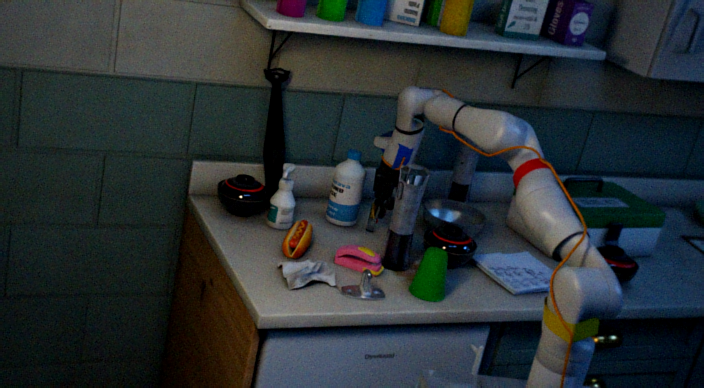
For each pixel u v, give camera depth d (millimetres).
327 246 2321
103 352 2587
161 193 2455
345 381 2136
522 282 2298
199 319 2346
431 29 2368
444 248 2274
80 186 2370
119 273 2506
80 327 2535
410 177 2182
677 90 2923
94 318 2535
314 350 2069
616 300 1679
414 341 2160
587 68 2772
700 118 3007
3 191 2308
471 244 2309
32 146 2287
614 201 2621
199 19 2304
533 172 1887
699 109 2985
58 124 2287
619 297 1682
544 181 1847
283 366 2057
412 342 2160
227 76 2388
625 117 2896
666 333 2478
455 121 2070
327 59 2467
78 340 2549
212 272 2261
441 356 2208
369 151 2626
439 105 2140
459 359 2232
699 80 2647
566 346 1693
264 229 2345
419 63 2573
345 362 2114
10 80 2208
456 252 2271
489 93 2688
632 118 2907
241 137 2470
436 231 2320
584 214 2483
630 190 2996
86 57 2246
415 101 2213
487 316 2174
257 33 2370
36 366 2536
